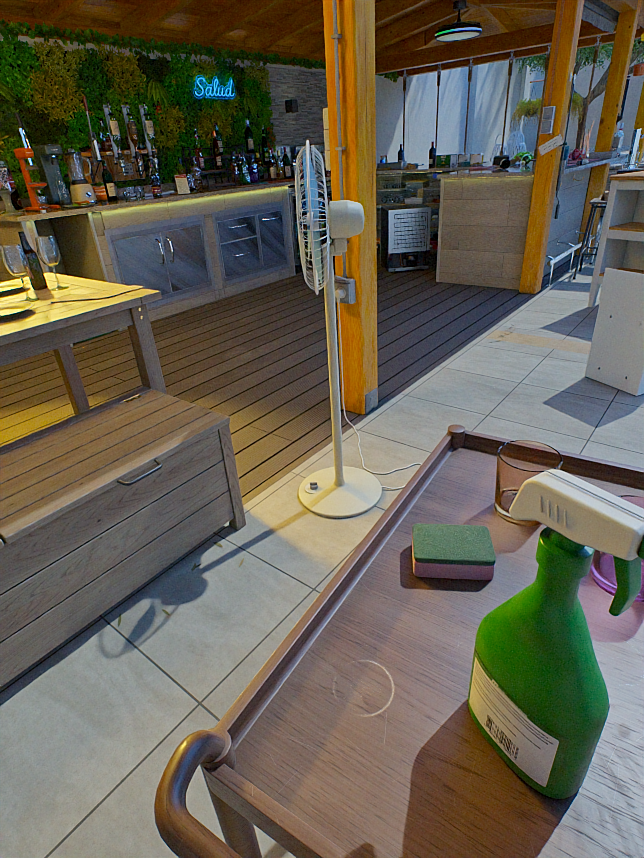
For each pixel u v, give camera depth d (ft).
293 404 8.779
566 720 1.133
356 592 1.941
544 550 1.061
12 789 3.572
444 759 1.394
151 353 6.469
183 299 14.655
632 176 10.787
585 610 1.798
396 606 1.869
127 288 6.372
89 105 13.686
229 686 4.160
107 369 10.913
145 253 13.331
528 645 1.177
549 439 7.214
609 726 1.443
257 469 7.026
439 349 10.659
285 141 19.586
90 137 13.072
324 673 1.648
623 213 11.679
